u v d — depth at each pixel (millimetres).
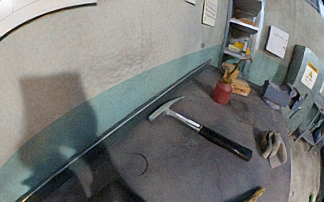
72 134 186
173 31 317
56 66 120
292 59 973
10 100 61
